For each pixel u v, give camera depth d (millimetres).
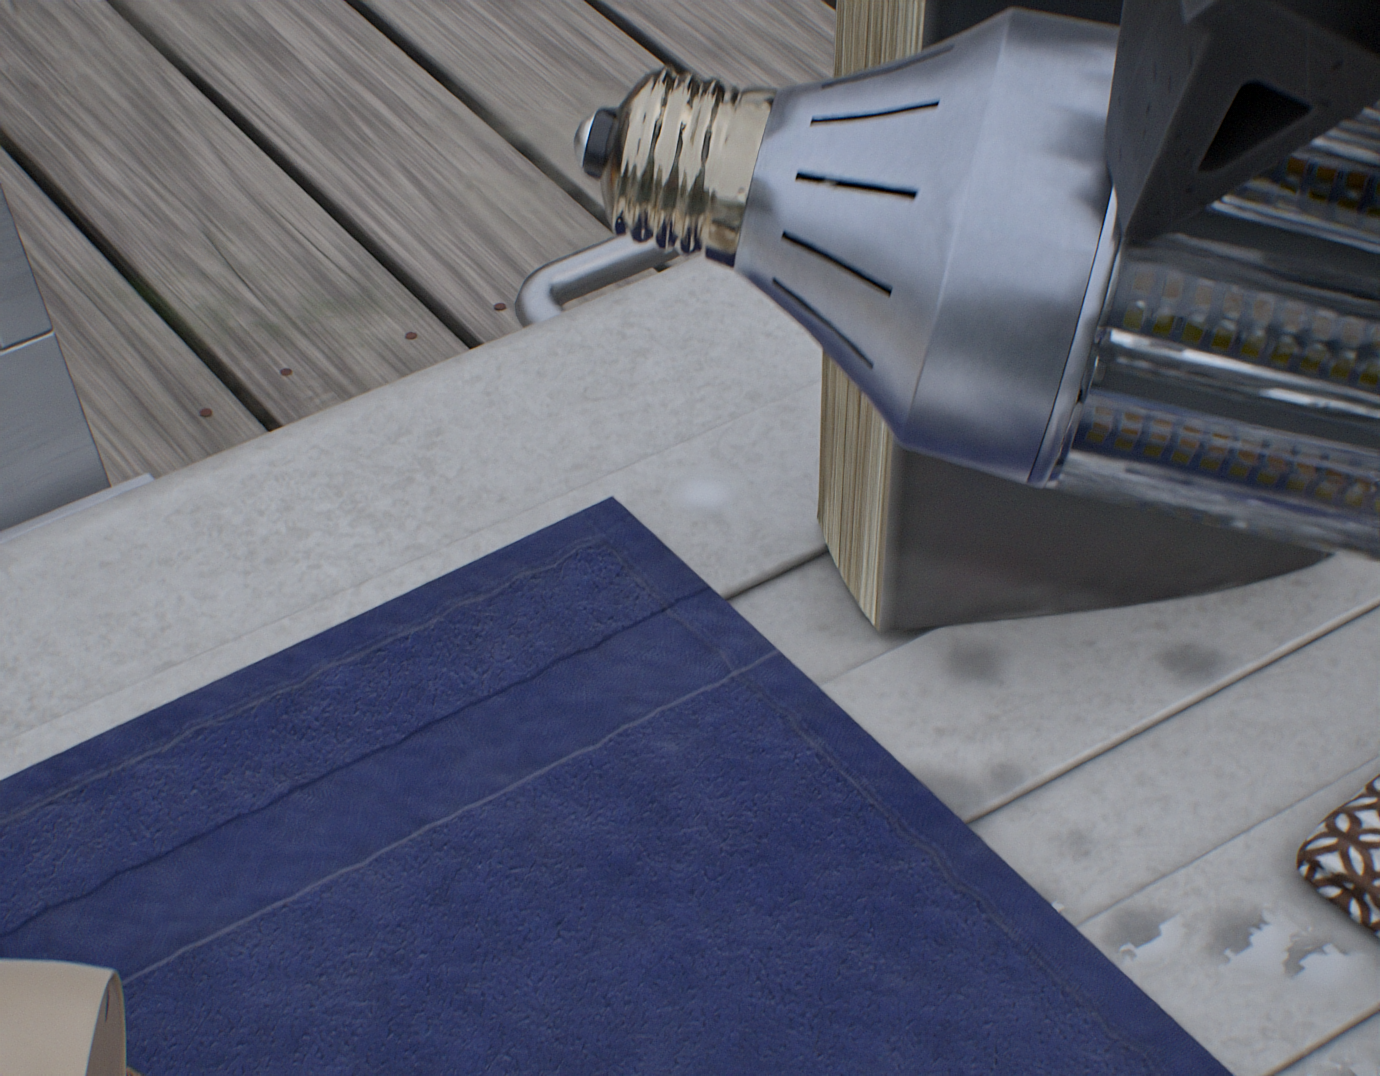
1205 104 369
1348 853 609
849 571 677
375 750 640
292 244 1725
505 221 1744
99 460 742
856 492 660
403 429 728
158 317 1675
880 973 595
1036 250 403
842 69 609
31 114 1821
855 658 670
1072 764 643
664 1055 580
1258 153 380
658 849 619
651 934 602
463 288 1696
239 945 599
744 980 594
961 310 406
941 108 412
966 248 404
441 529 701
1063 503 654
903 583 661
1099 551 665
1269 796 639
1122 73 393
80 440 739
